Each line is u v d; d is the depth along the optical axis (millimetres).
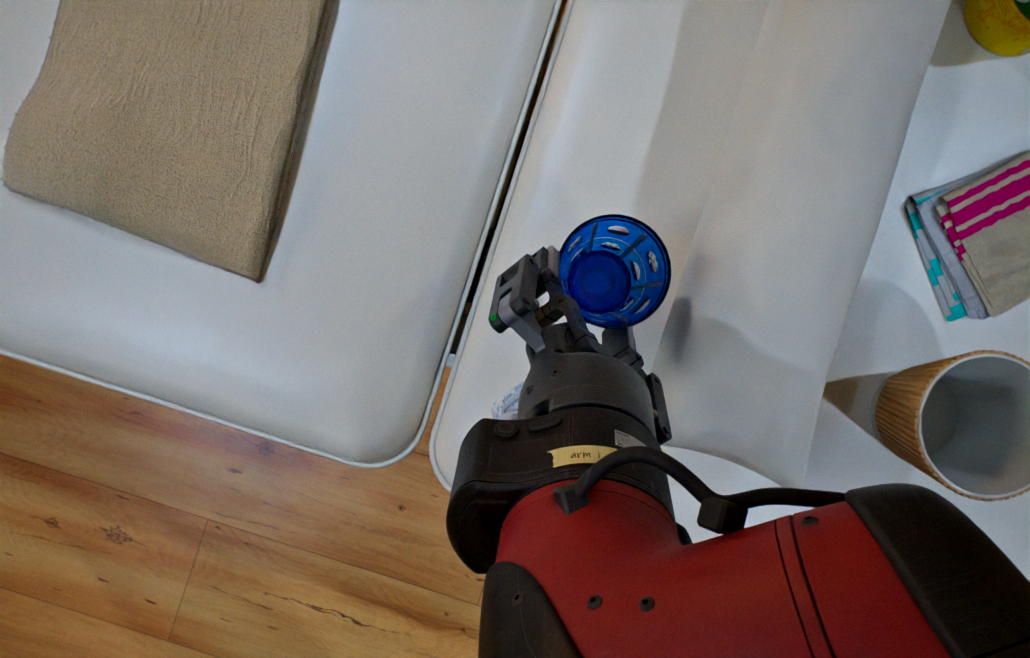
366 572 1313
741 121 632
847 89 579
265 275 707
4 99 712
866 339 706
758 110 616
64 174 669
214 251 696
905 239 709
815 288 592
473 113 714
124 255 707
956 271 700
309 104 712
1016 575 280
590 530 354
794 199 585
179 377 707
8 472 1317
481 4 716
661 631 298
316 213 709
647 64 714
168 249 707
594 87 715
